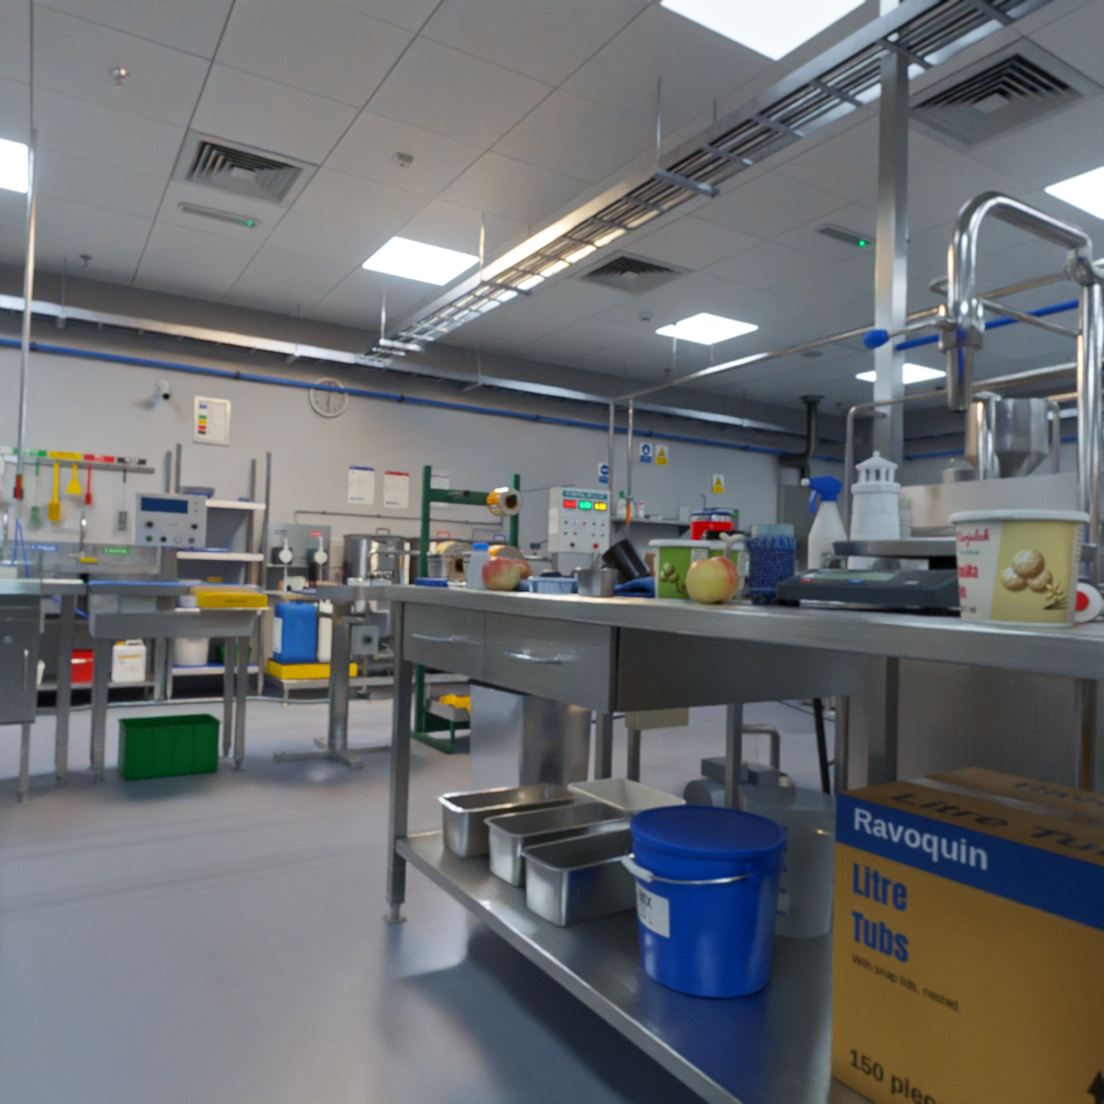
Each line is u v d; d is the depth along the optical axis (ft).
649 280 18.121
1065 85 10.984
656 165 10.730
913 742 8.907
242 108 11.801
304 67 10.791
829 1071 3.958
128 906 7.387
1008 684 8.071
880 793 3.960
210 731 12.177
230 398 20.686
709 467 28.845
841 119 11.636
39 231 16.431
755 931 4.645
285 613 18.856
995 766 8.147
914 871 3.609
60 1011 5.635
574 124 11.965
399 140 12.551
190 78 11.105
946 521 7.515
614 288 18.663
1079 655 2.489
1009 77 10.809
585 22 9.752
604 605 4.554
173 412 20.008
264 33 10.126
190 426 20.202
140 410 19.638
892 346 8.110
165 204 15.033
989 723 8.215
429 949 6.719
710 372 20.004
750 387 27.942
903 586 3.724
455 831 6.806
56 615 18.719
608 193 11.754
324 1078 4.981
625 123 11.899
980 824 3.492
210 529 20.419
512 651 5.436
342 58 10.577
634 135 12.215
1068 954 3.089
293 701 13.408
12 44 10.485
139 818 9.936
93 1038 5.328
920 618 3.320
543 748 8.732
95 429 19.150
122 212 15.429
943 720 8.627
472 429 24.136
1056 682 7.696
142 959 6.408
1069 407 26.263
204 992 5.941
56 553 18.678
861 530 5.019
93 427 19.130
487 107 11.589
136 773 11.654
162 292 19.886
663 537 27.765
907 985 3.615
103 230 16.289
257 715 17.015
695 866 4.592
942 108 11.266
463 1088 4.924
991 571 2.937
